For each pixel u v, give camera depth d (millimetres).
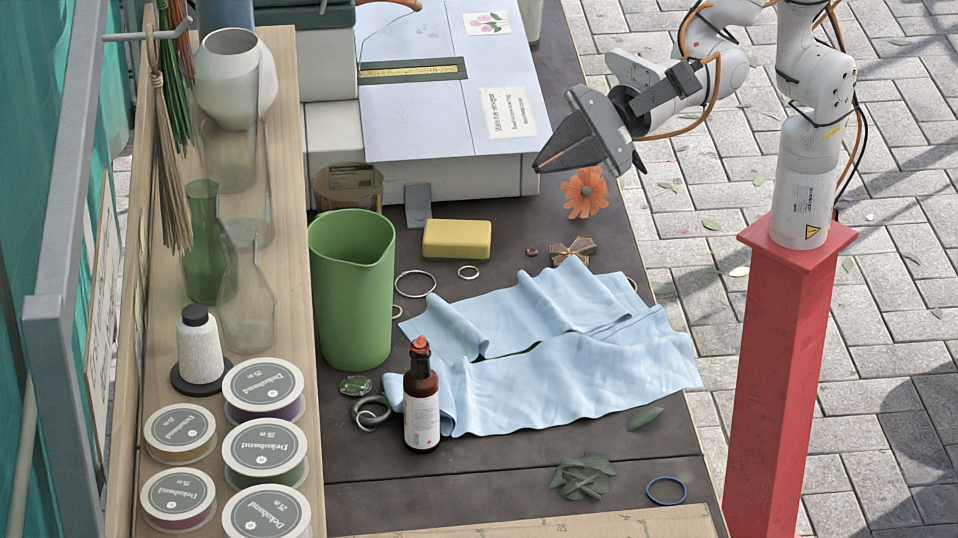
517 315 2501
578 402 2350
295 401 1798
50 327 1307
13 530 2237
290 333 1919
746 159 4469
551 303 2496
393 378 2387
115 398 1728
